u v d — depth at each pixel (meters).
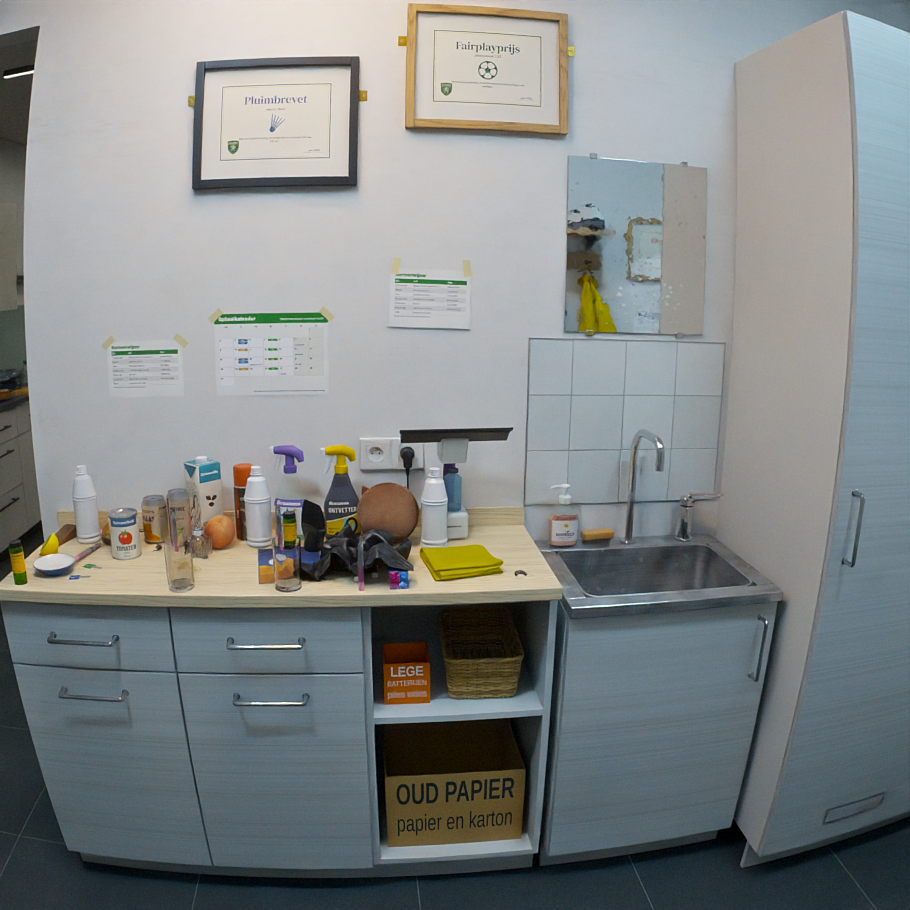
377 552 1.600
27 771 2.102
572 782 1.759
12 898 1.496
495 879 1.842
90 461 1.882
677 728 1.762
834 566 1.551
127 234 1.775
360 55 1.752
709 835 1.951
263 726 1.629
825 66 1.423
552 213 1.893
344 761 1.671
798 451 1.681
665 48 1.830
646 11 1.802
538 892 1.788
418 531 1.978
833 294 1.509
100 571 1.621
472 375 1.957
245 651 1.586
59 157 1.706
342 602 1.568
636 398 2.017
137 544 1.719
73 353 1.818
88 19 1.631
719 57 1.849
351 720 1.650
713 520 2.127
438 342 1.929
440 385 1.952
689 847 1.931
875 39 1.312
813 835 1.739
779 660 1.740
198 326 1.847
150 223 1.777
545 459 2.022
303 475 1.959
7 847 1.705
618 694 1.718
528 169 1.862
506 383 1.972
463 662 1.722
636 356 1.992
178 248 1.800
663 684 1.728
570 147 1.862
